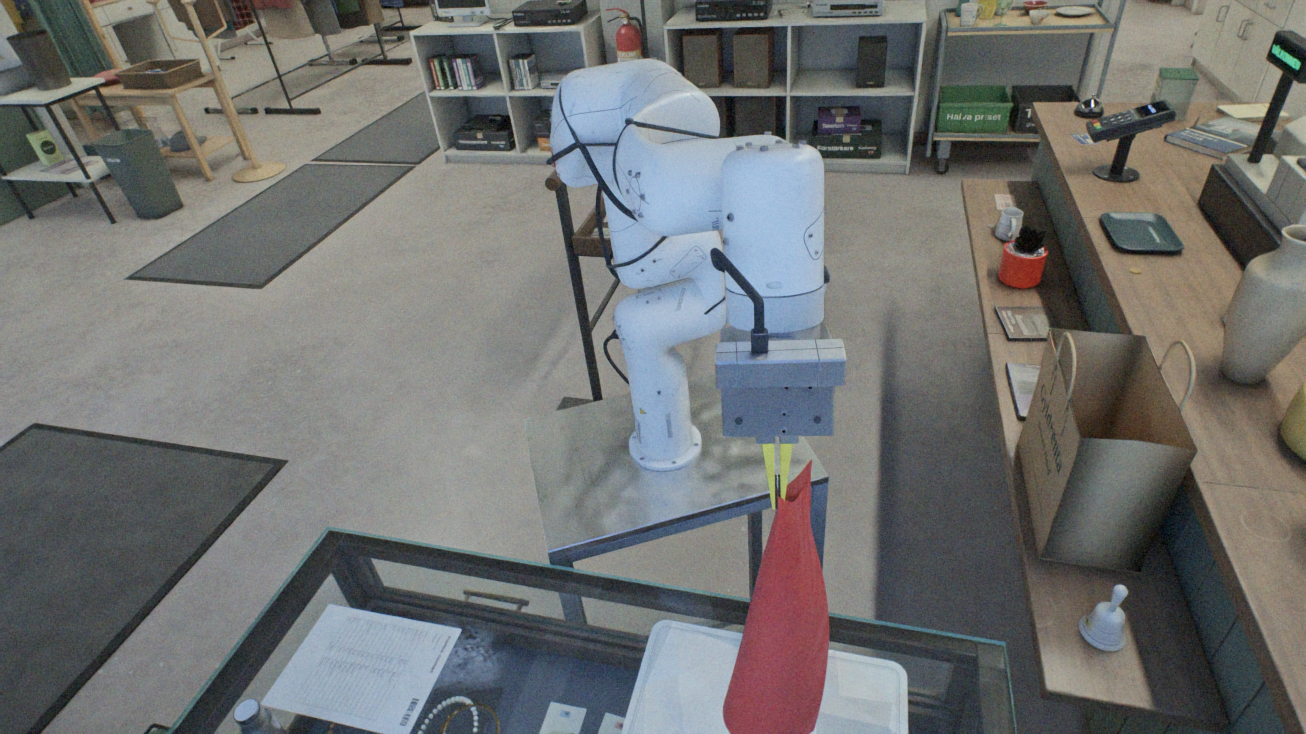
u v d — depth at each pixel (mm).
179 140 5108
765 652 694
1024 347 1797
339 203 4589
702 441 1278
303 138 5704
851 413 2650
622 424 1331
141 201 4575
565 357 3072
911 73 4264
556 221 4139
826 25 4319
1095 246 1710
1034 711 1750
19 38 4266
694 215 578
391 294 3620
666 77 737
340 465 2646
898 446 2497
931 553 2136
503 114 5186
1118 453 1139
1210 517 1075
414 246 4029
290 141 5671
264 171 5093
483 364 3079
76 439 2882
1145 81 5202
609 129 786
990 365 1773
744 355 513
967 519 2225
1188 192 1887
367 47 8095
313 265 3942
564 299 3450
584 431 1324
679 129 631
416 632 999
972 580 2052
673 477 1214
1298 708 846
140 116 5449
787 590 659
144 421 2950
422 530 2365
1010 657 1863
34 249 4408
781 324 539
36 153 4925
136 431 2902
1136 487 1167
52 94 4222
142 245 4329
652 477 1218
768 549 650
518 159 4878
